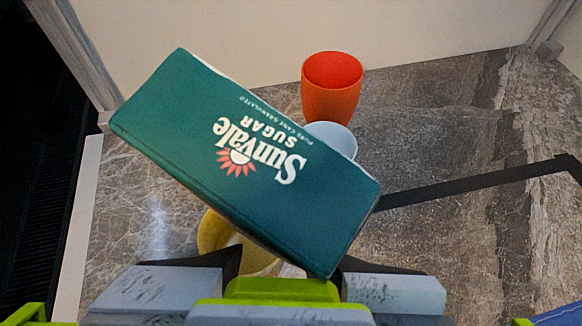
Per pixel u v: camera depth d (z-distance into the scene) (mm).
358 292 124
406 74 644
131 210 474
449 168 511
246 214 105
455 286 407
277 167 109
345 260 159
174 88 114
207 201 150
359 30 575
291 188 107
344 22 556
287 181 108
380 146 538
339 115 483
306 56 593
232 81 118
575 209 468
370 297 125
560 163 515
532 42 678
